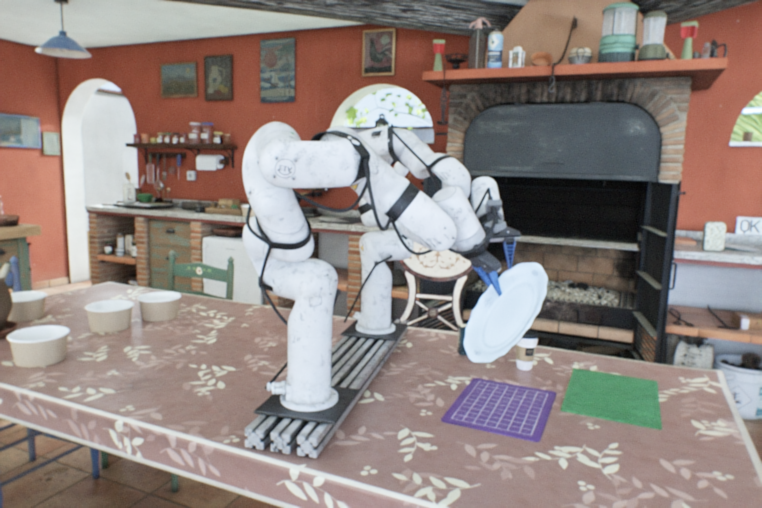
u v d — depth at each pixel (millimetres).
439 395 1416
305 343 1172
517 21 3503
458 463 1089
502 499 969
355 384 1348
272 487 1082
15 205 5420
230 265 2497
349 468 1051
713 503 977
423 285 3066
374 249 1707
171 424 1205
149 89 5231
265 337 1852
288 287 1176
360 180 1011
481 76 3239
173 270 2642
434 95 4132
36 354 1520
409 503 947
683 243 3324
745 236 3430
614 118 3053
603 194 3637
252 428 1109
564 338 3337
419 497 960
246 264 4285
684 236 3564
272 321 2044
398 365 1624
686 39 2845
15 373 1474
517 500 968
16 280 2351
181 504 2185
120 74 5354
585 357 1724
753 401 3079
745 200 3424
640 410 1349
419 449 1139
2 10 4194
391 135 1582
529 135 3245
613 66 2954
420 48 4131
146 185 5397
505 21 3680
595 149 3111
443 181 1469
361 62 4334
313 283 1143
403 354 1721
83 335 1819
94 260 4964
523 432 1222
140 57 5227
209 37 4883
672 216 2533
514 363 1668
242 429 1199
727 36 3357
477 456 1118
